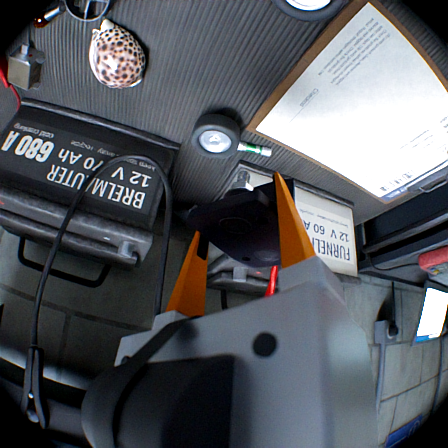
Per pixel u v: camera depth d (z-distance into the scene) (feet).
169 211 0.971
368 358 0.225
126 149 1.041
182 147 1.192
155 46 0.702
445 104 0.648
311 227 1.227
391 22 0.466
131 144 1.061
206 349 0.201
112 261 1.167
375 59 0.609
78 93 0.890
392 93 0.707
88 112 0.999
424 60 0.532
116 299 1.563
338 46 0.608
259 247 0.480
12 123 0.811
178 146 1.155
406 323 2.622
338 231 1.290
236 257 0.540
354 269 1.233
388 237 1.448
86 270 1.550
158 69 0.792
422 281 2.248
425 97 0.665
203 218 0.422
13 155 0.783
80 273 1.525
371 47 0.574
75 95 0.899
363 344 0.228
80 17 0.524
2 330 1.116
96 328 1.434
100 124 1.022
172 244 1.874
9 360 1.054
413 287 2.944
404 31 0.474
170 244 1.868
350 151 1.032
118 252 0.936
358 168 1.124
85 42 0.660
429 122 0.758
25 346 1.162
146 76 0.822
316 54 0.657
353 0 0.448
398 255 1.545
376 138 0.926
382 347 2.235
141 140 1.092
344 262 1.224
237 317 0.202
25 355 1.136
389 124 0.839
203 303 0.412
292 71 0.735
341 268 1.201
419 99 0.684
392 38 0.515
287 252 0.285
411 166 1.019
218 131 0.878
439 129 0.767
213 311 1.798
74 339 1.342
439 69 0.542
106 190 0.936
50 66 0.734
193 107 0.954
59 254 1.505
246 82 0.819
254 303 0.199
